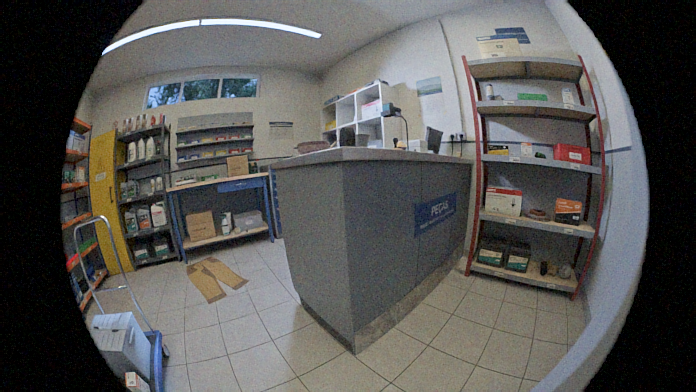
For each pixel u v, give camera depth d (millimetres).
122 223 921
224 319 898
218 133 2044
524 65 691
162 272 1228
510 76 937
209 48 1252
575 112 495
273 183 2287
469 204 1562
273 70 2372
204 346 617
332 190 621
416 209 881
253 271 1579
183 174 1796
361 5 1155
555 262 900
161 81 1173
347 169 582
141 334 276
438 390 466
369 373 631
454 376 516
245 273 1528
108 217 728
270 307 1110
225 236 1926
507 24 679
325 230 699
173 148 1621
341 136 725
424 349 736
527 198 1115
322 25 1490
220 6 654
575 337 273
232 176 1944
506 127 1142
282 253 1999
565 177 792
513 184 1203
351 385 564
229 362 578
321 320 945
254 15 1018
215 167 2119
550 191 930
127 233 1014
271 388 496
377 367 664
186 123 1668
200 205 2027
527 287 944
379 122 2044
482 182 1430
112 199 780
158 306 749
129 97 798
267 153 2625
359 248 659
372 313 772
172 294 964
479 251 1282
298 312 1086
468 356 606
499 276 1098
